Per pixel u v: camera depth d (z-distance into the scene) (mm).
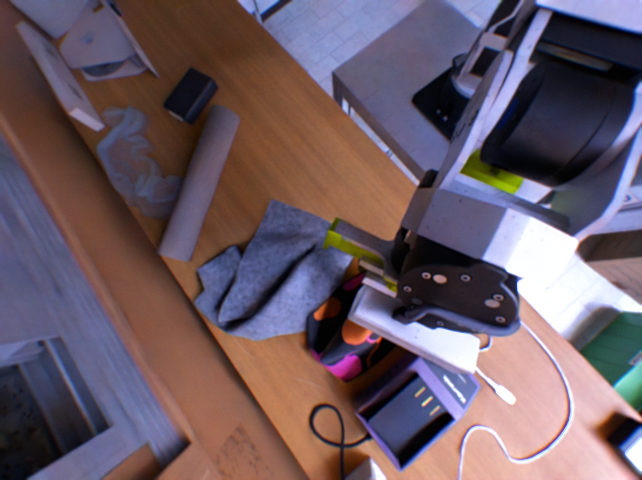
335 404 412
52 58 531
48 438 261
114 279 386
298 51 1431
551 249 129
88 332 292
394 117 551
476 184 145
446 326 169
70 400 274
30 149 428
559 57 159
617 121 122
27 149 422
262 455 394
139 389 296
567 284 1120
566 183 144
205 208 459
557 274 134
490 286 132
